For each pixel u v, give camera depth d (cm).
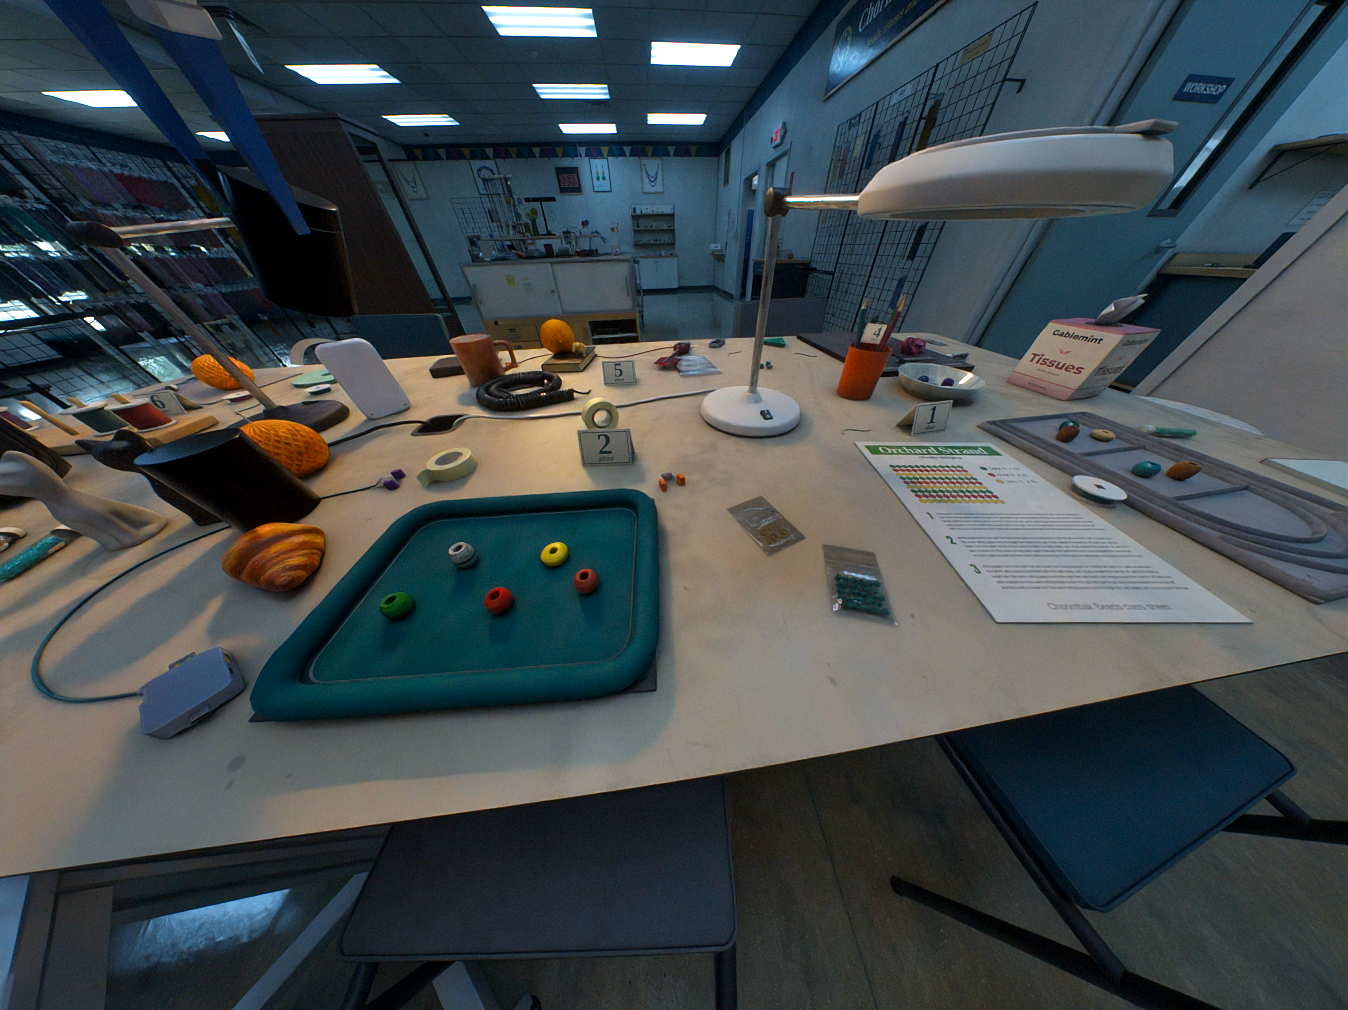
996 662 20.1
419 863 29.9
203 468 26.0
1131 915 50.9
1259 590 23.6
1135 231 151.5
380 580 25.3
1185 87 116.5
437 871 29.5
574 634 21.6
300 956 42.4
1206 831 30.3
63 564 28.1
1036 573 25.2
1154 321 187.1
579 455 41.6
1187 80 115.2
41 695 19.2
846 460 39.5
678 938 26.5
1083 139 10.5
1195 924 49.8
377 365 49.6
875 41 224.3
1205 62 112.4
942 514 31.1
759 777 67.1
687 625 22.8
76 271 208.9
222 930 51.4
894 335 94.7
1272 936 48.5
